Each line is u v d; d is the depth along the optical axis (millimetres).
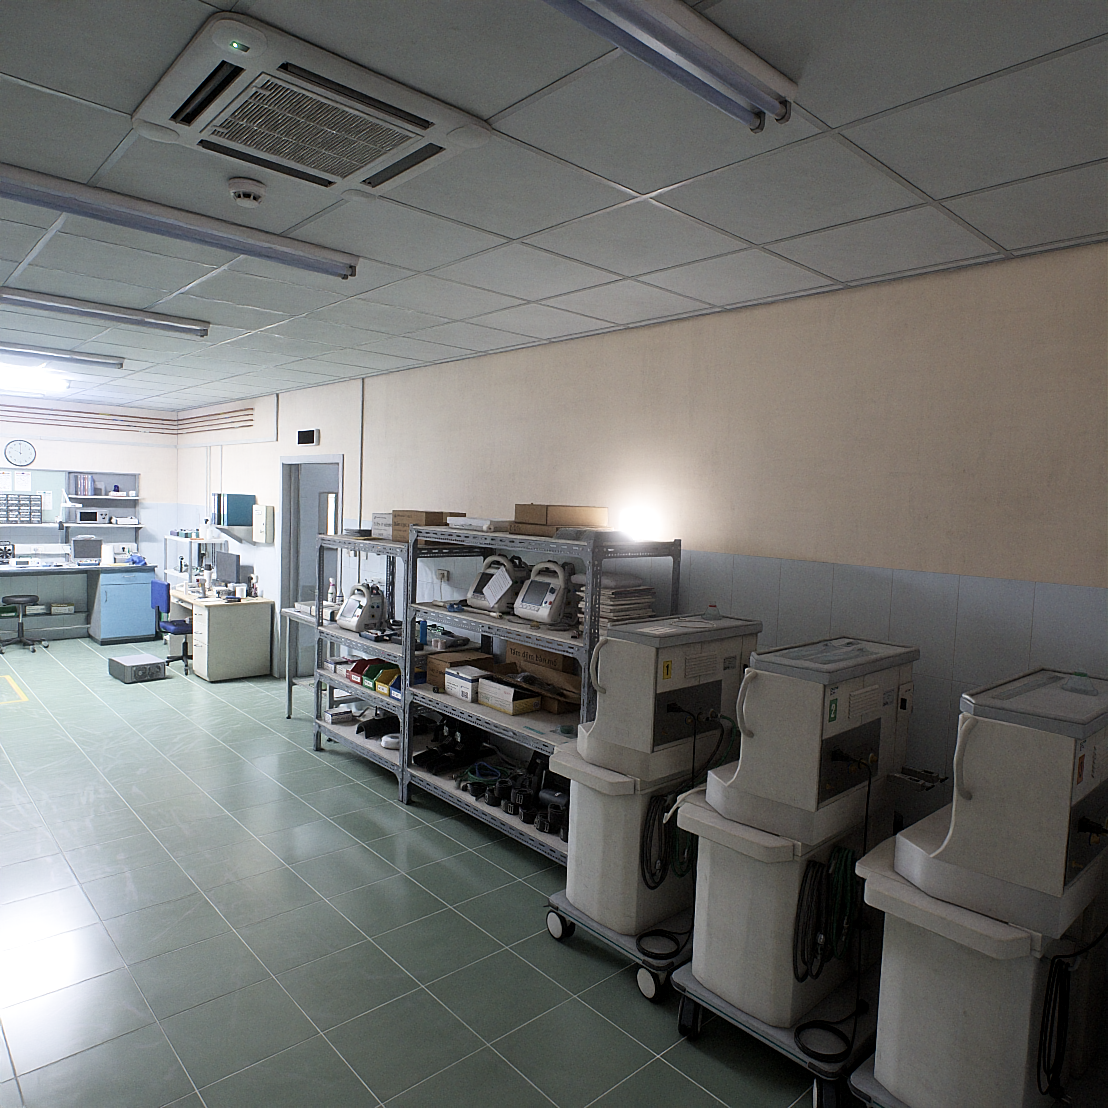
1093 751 1977
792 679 2380
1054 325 2650
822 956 2470
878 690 2583
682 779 3036
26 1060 2446
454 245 2829
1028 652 2726
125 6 1483
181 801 4494
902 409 3036
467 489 5174
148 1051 2504
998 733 1954
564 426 4464
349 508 6395
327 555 7677
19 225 2786
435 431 5441
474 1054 2545
